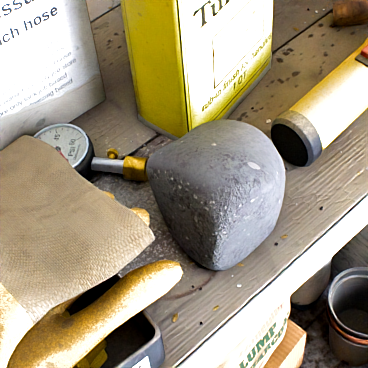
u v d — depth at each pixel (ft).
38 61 1.511
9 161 1.309
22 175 1.260
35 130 1.626
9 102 1.523
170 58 1.426
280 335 3.256
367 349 3.541
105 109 1.708
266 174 1.272
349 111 1.518
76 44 1.556
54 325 1.181
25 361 1.131
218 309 1.345
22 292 1.124
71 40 1.540
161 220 1.487
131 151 1.616
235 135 1.346
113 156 1.556
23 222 1.200
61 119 1.663
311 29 1.839
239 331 1.382
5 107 1.523
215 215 1.262
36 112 1.595
